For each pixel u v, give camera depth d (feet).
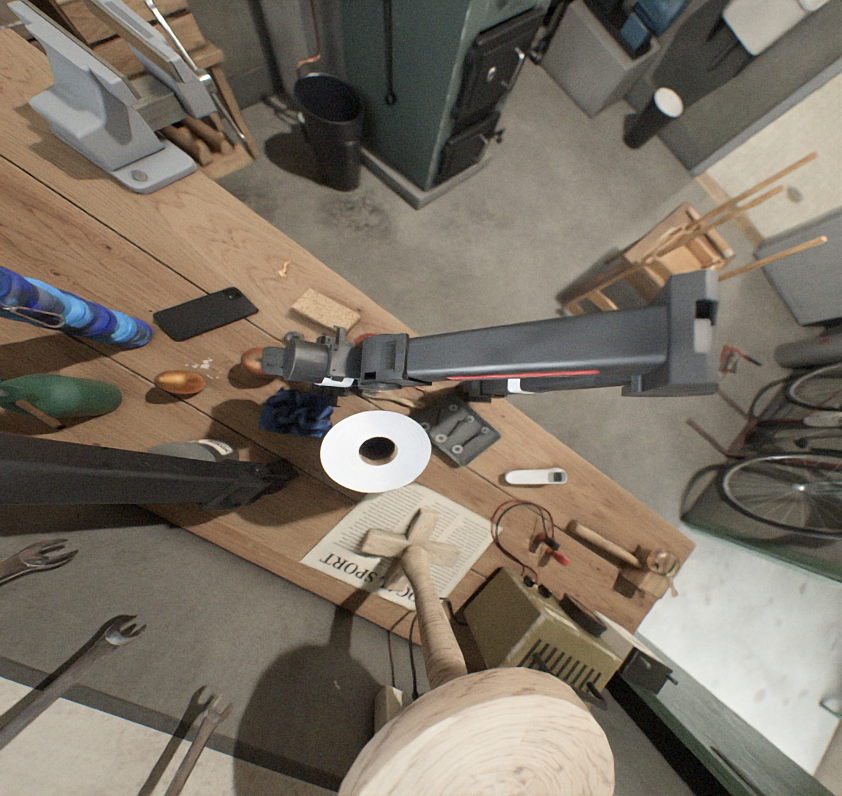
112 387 1.325
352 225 4.521
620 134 6.062
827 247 6.069
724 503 5.733
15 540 0.943
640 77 5.746
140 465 0.789
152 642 0.916
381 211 4.651
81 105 1.174
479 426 1.823
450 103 3.283
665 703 2.430
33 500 0.632
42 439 0.657
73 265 1.338
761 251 6.843
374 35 3.070
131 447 1.364
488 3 2.557
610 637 1.794
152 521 1.346
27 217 1.303
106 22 1.122
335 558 1.566
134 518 1.300
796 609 6.843
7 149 1.295
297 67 3.494
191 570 1.235
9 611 0.784
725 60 5.023
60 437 1.299
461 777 0.533
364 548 1.511
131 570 1.082
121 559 1.096
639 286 4.354
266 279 1.548
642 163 6.189
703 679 5.990
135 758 0.686
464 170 4.783
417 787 0.512
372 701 1.190
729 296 6.719
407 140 3.942
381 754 0.519
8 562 0.763
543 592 1.649
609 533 2.058
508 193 5.286
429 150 3.881
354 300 1.665
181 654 0.934
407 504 1.681
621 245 5.934
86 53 1.053
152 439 1.387
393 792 0.501
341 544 1.578
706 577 6.139
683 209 4.287
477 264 5.057
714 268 4.073
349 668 1.266
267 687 0.999
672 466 6.028
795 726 6.654
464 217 5.032
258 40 3.675
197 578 1.218
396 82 3.360
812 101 7.951
